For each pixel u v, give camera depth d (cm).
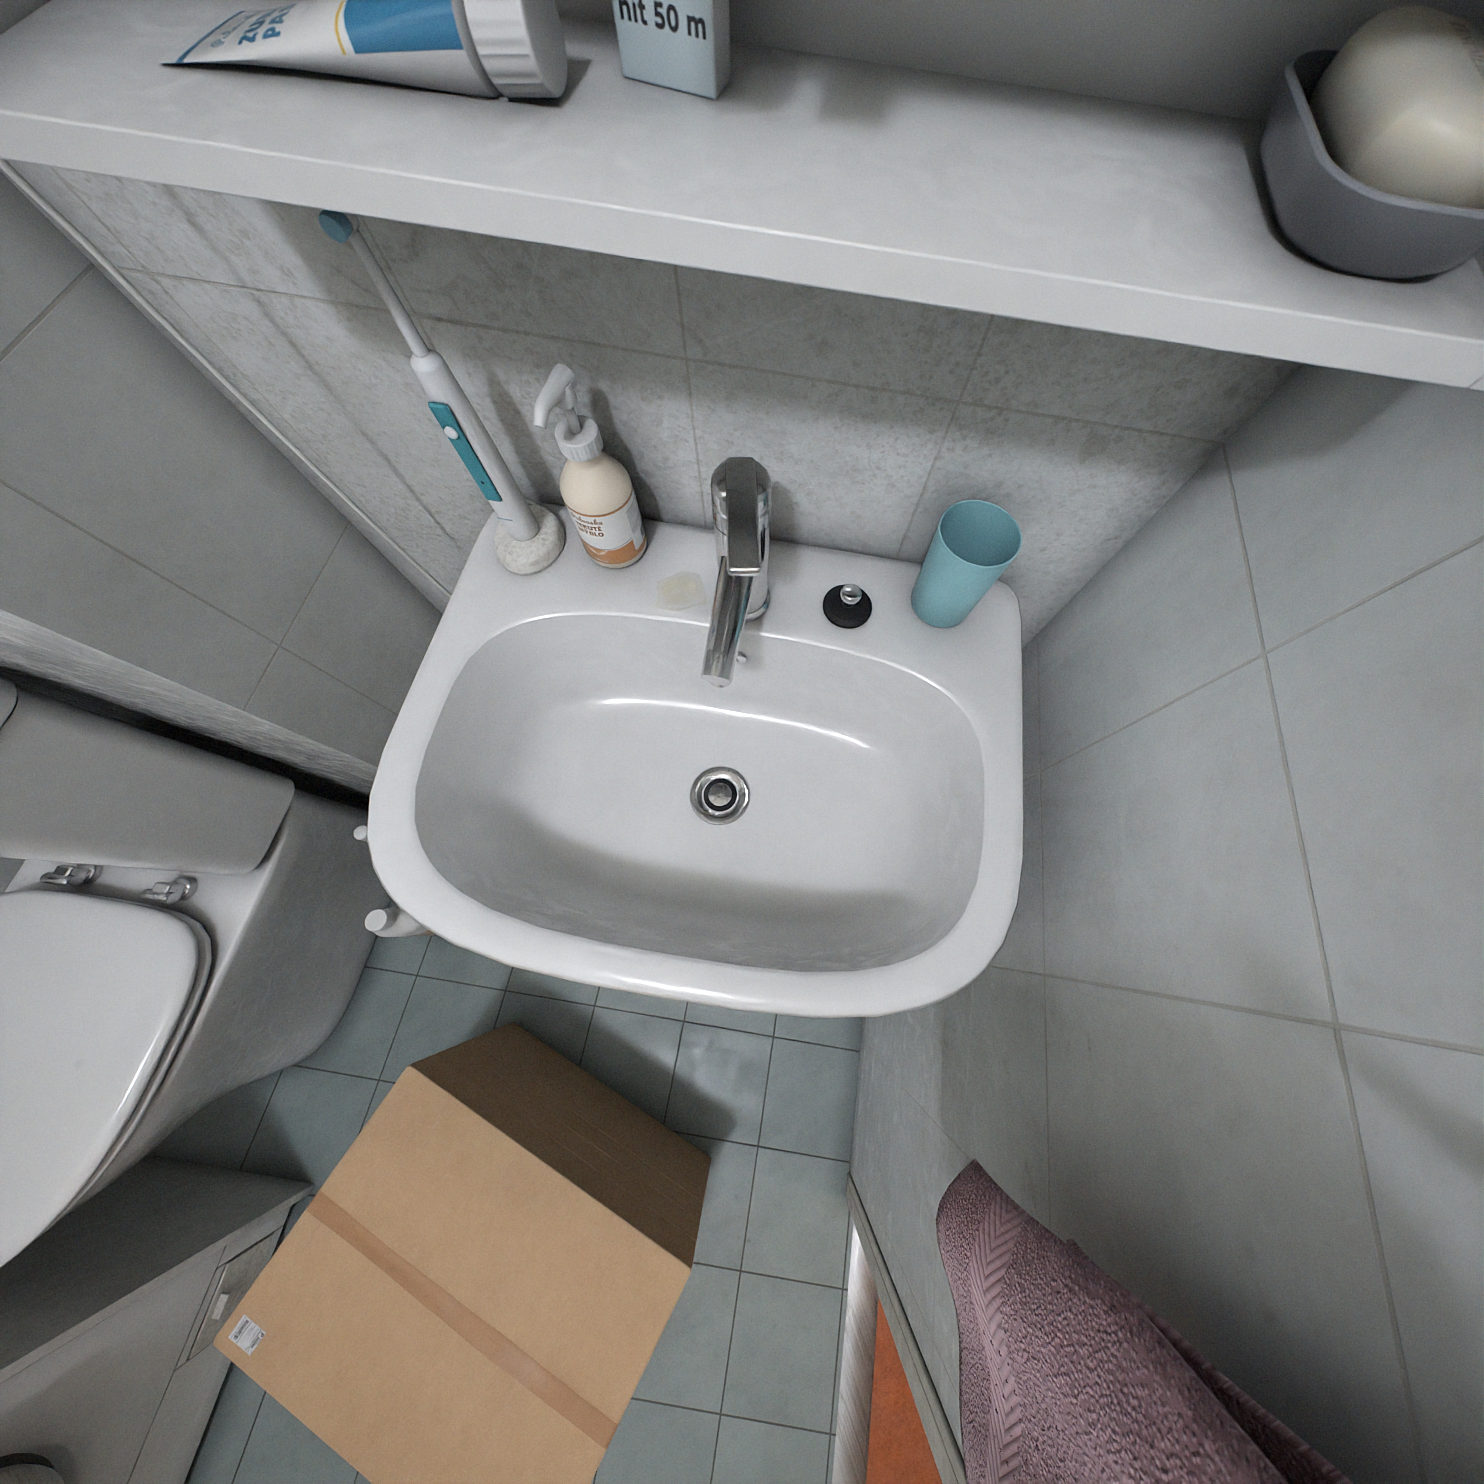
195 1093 75.4
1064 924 45.4
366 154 18.5
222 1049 77.7
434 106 19.8
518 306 35.0
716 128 20.2
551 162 18.9
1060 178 20.1
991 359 33.4
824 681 53.1
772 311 32.9
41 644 41.5
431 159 18.6
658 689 58.4
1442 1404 18.4
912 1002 37.7
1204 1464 18.1
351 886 102.6
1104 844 41.8
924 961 38.8
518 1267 68.8
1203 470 37.6
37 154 19.4
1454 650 21.6
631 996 111.9
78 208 33.7
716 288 32.1
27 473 35.5
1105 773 43.2
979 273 18.3
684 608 48.1
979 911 40.1
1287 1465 19.3
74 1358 65.4
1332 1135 23.1
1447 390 23.3
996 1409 30.4
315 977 97.6
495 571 48.5
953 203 19.2
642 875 52.8
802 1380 92.4
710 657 38.4
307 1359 64.9
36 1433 62.8
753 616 47.6
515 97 20.2
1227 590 33.7
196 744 77.4
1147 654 40.4
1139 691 40.6
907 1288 66.0
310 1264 68.0
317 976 98.0
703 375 37.5
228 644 49.7
